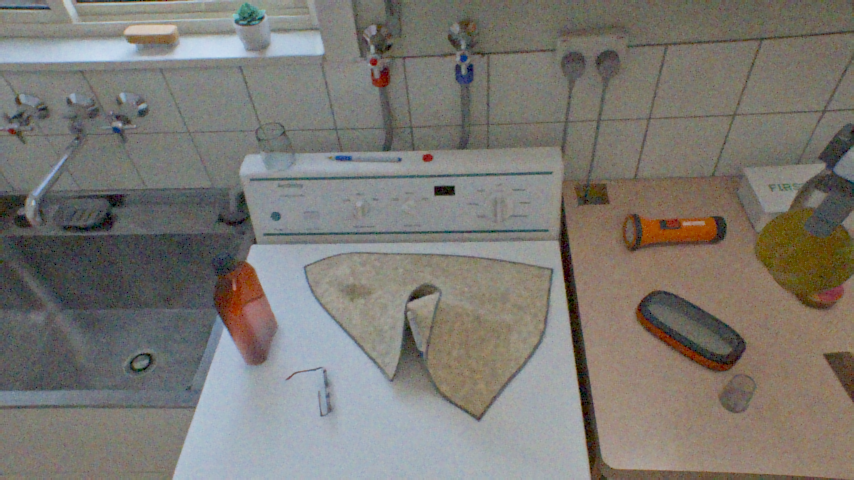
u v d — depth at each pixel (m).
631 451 0.901
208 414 0.960
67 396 1.075
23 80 1.202
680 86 1.131
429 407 0.938
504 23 1.065
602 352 1.016
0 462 1.264
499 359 0.981
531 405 0.927
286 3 1.168
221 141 1.281
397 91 1.168
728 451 0.892
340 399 0.959
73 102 1.213
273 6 1.174
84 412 1.093
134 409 1.076
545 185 1.121
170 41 1.133
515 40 1.086
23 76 1.196
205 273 1.421
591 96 1.154
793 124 1.179
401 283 1.103
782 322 1.030
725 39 1.067
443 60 1.115
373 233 1.206
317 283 1.118
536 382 0.953
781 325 1.026
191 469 0.902
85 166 1.355
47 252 1.401
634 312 1.065
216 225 1.344
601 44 1.050
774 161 1.244
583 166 1.277
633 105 1.164
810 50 1.071
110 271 1.435
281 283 1.130
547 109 1.180
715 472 0.875
